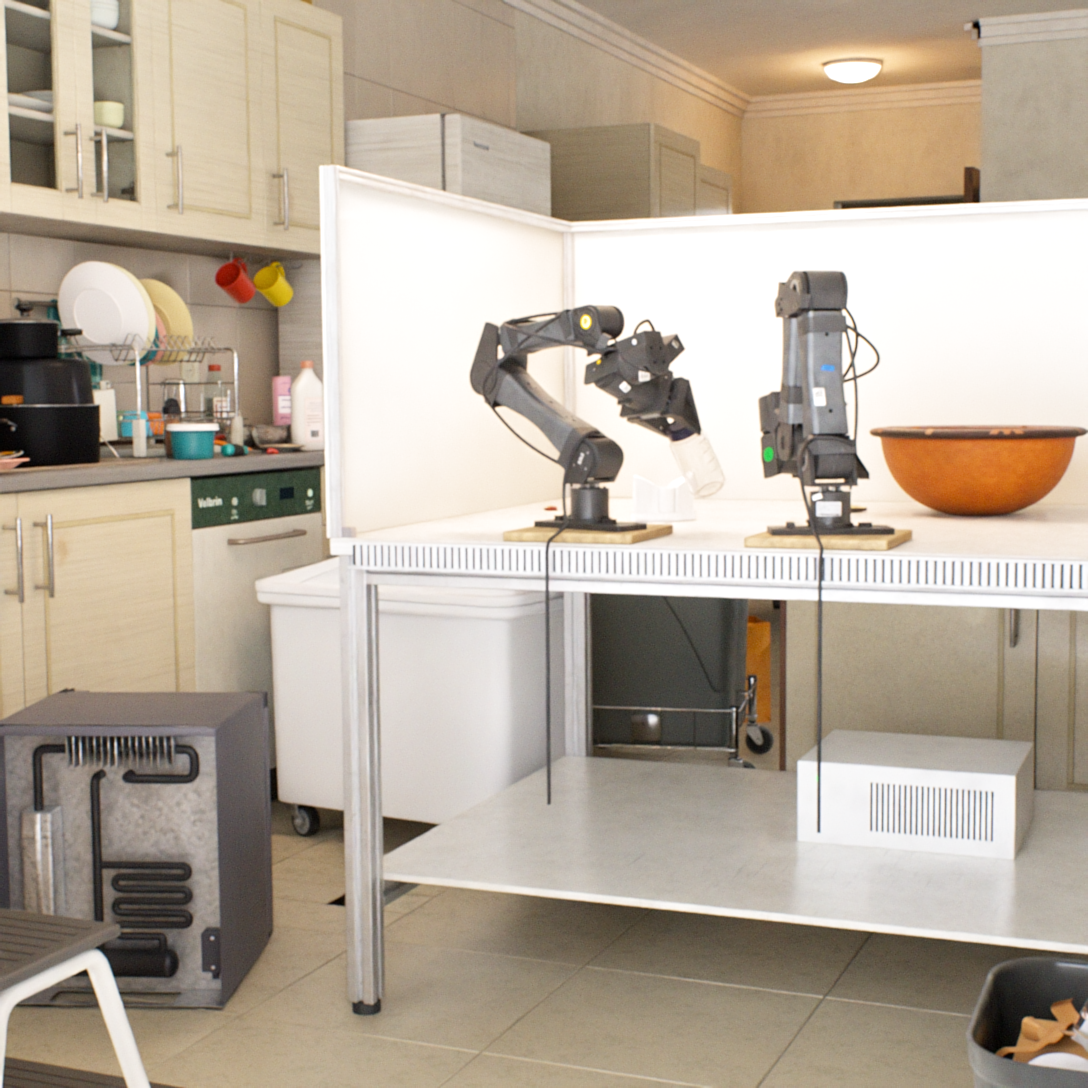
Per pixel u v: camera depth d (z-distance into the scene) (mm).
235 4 4581
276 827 4244
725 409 3780
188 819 3046
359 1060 2763
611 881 2913
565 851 3105
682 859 3045
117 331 4251
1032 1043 1606
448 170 5084
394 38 6103
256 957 3234
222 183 4550
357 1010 2965
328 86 5040
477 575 2825
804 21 7870
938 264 3587
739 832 3226
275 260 5244
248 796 3176
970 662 3858
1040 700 3806
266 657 4341
